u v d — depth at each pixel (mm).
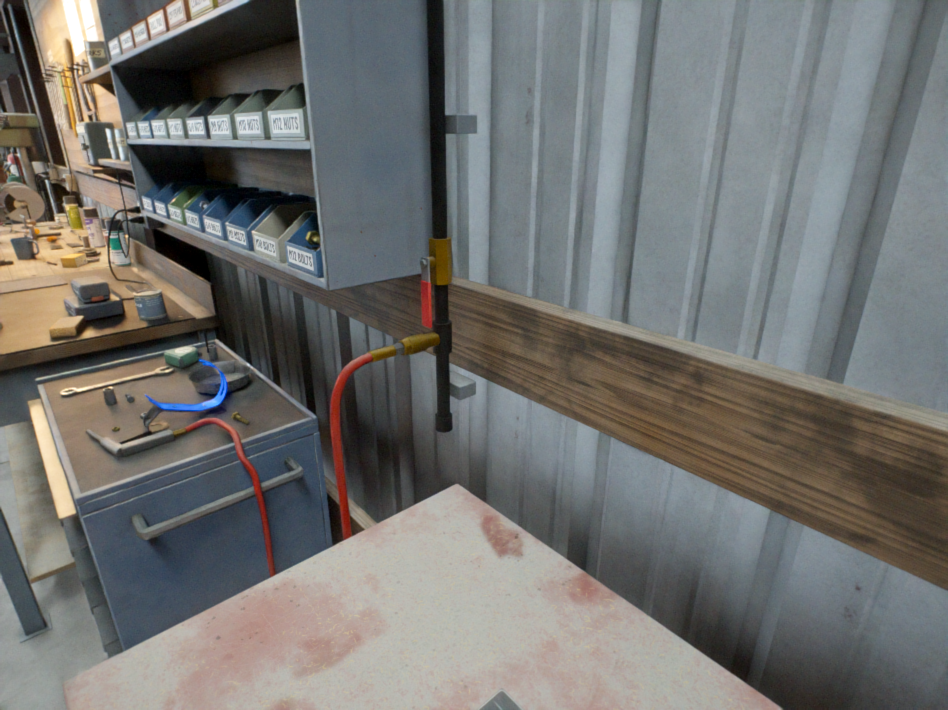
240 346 2459
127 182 2380
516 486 1188
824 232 650
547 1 841
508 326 785
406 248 809
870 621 706
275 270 1397
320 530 1331
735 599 862
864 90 594
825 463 505
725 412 567
